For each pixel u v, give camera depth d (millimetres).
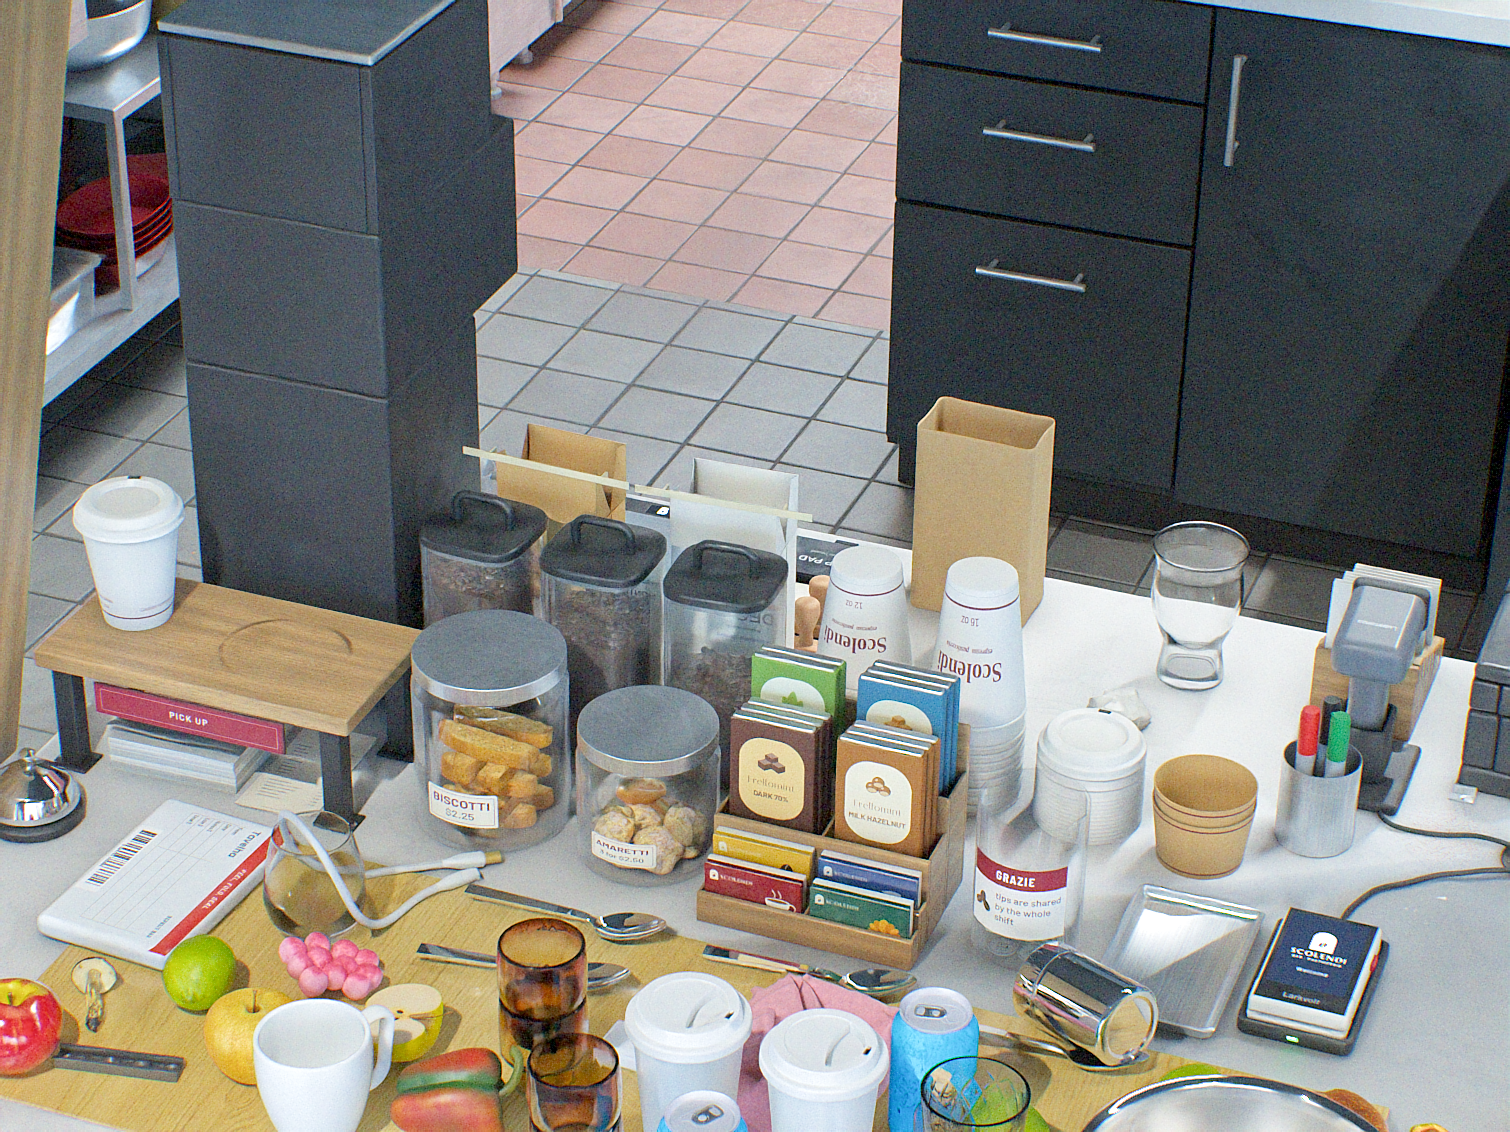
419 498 3131
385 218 2947
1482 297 4777
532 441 3223
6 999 2724
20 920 2909
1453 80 4642
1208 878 2980
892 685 2853
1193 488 5086
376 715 3187
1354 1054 2778
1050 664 3279
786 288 5947
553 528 3179
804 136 6510
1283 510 5050
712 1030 2569
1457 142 4682
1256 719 3201
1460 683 3260
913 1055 2607
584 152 6435
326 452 3074
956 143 4953
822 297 5919
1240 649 3307
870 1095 2557
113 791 3075
